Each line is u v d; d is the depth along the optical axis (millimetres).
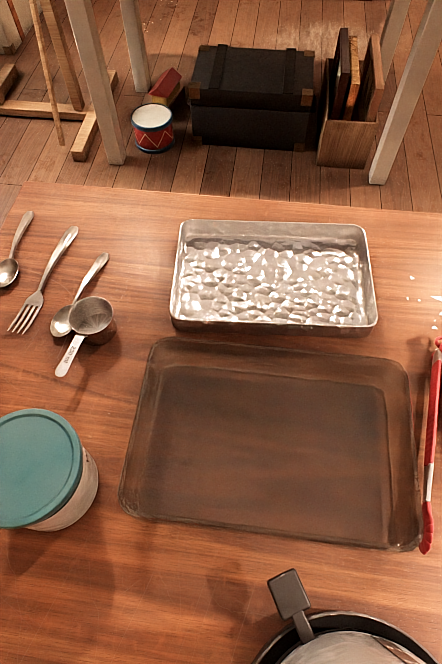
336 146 1690
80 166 1789
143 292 542
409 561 392
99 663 357
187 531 406
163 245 579
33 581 387
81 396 474
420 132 1878
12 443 364
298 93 1622
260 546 399
